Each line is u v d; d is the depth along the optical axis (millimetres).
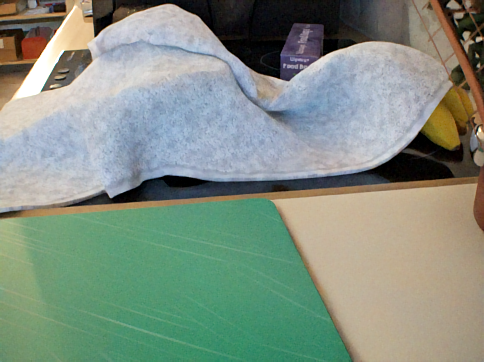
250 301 322
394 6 952
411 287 342
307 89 567
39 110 639
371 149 537
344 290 341
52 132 517
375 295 336
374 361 286
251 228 394
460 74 281
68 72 829
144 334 296
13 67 4380
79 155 522
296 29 846
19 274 342
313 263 367
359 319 316
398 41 950
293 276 344
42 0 5460
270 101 575
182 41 568
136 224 399
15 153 524
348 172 516
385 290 340
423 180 505
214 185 496
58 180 495
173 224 399
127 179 473
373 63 538
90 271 347
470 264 363
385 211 427
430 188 462
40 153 526
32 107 672
